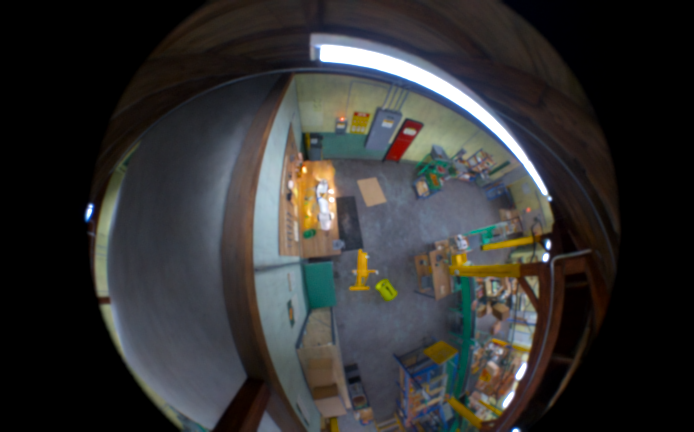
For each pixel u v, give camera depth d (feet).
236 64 1.405
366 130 9.442
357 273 9.468
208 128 2.486
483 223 15.430
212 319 1.511
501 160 12.539
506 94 0.660
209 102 2.776
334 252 7.323
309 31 0.552
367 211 11.645
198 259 1.747
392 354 8.686
